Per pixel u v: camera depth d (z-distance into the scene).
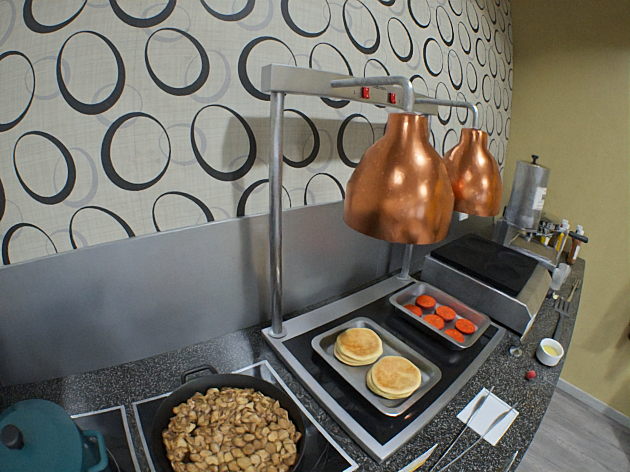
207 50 0.440
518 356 0.565
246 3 0.437
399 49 0.700
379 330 0.642
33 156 0.315
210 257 0.582
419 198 0.349
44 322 0.384
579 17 0.734
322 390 0.505
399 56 0.709
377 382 0.488
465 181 0.503
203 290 0.596
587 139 0.982
